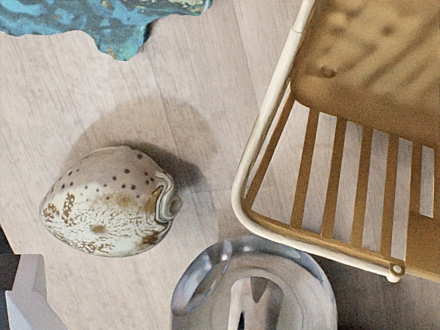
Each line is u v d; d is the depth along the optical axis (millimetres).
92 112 415
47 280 491
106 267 478
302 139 407
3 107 421
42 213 424
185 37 383
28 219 465
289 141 409
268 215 438
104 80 403
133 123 416
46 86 410
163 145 421
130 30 378
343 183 419
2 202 460
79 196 405
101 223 405
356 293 462
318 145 407
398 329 474
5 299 202
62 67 402
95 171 405
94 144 427
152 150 424
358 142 403
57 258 479
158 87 401
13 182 450
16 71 407
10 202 459
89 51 395
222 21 376
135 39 380
